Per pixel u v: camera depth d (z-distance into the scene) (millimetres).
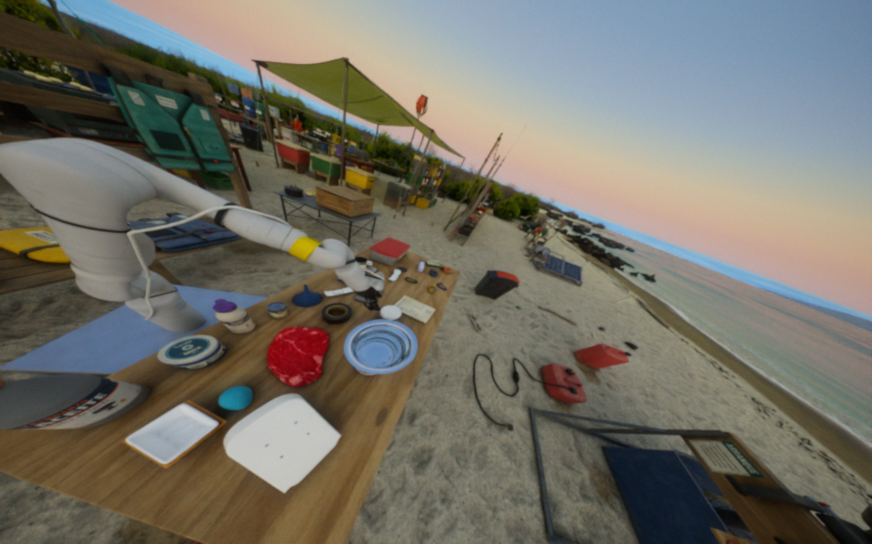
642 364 2489
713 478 899
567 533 949
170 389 465
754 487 783
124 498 336
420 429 1112
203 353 484
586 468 1226
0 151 193
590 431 1405
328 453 461
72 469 342
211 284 1449
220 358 540
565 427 1413
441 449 1066
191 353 476
